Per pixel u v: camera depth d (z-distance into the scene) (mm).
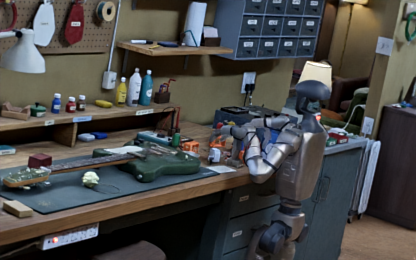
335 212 5161
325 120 7108
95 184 3266
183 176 3639
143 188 3388
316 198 4906
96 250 3454
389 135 6789
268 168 3646
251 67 5097
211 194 3787
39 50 3668
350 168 5174
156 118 4410
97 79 4046
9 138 3689
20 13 3529
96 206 3118
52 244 2977
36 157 3344
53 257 4110
